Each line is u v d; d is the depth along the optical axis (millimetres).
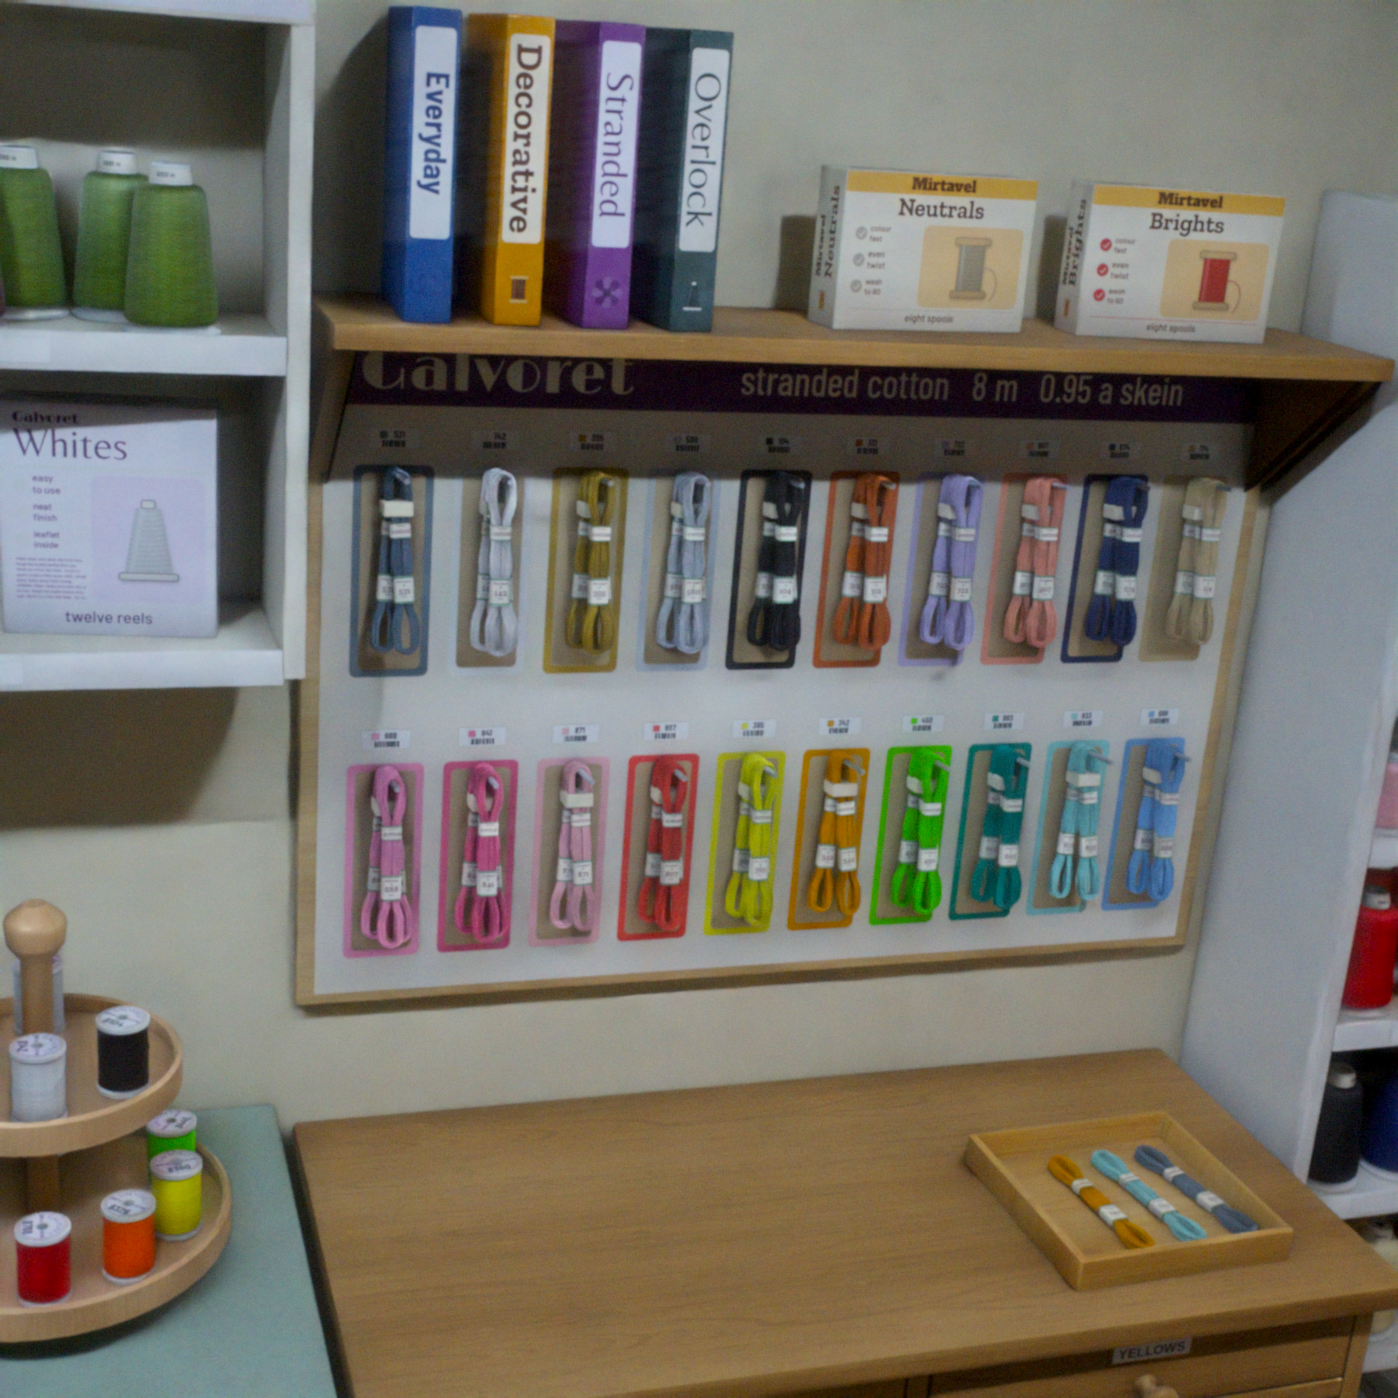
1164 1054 1999
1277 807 1854
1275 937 1862
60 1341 1407
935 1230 1664
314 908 1675
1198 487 1779
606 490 1600
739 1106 1835
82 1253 1443
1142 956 1979
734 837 1773
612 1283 1558
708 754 1740
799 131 1610
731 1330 1512
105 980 1662
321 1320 1733
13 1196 1505
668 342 1445
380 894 1665
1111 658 1832
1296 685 1821
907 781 1800
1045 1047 1978
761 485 1675
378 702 1634
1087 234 1598
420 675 1638
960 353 1517
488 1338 1480
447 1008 1766
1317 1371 1664
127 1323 1432
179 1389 1368
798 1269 1595
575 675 1679
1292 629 1825
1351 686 1744
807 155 1618
